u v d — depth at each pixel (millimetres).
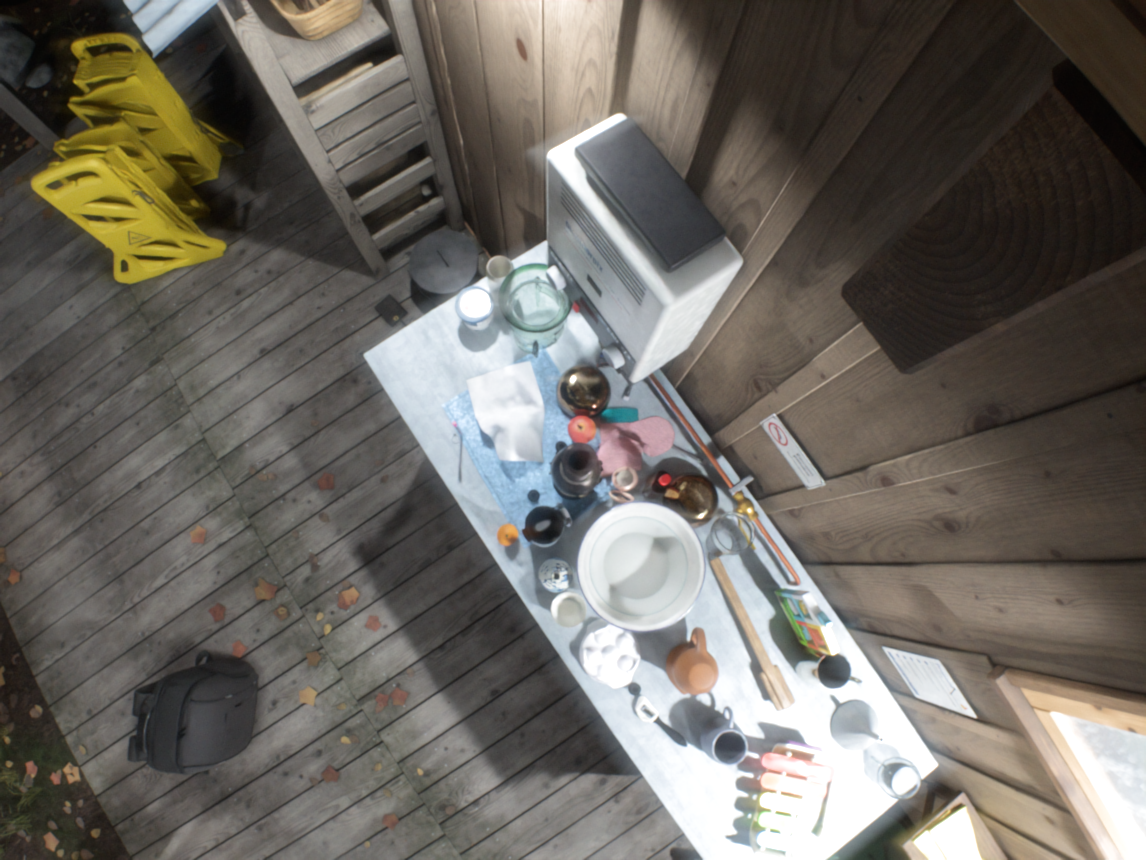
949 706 1152
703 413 1498
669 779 1374
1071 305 492
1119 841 827
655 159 896
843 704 1410
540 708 2289
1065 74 106
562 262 1206
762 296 956
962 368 662
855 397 890
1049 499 643
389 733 2257
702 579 1364
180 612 2317
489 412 1518
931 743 1378
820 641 1299
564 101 1140
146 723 1762
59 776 2173
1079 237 125
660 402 1540
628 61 876
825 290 807
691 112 810
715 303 1056
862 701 1414
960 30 434
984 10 406
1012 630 841
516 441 1452
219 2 1174
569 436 1476
